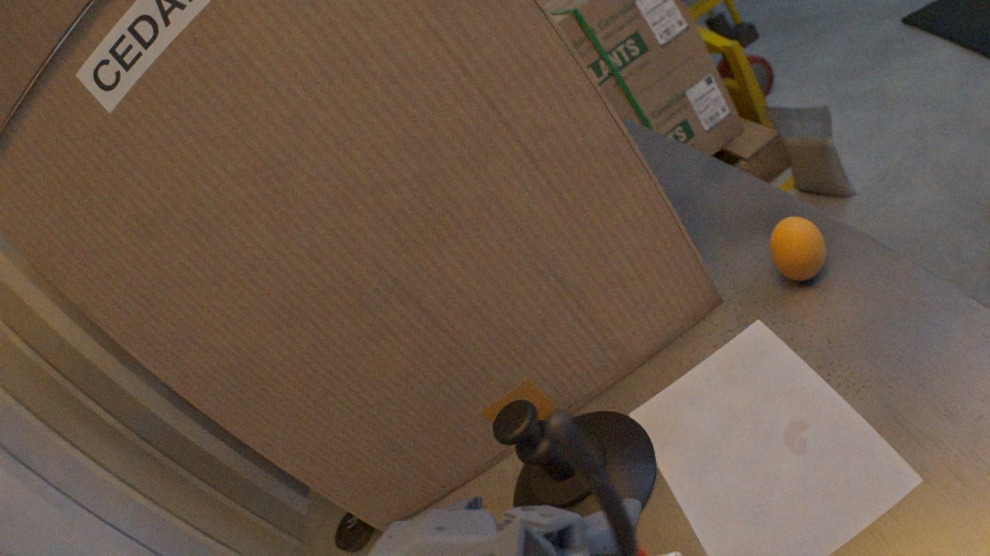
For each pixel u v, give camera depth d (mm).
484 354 381
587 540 176
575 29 1241
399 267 339
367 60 279
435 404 394
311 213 312
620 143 328
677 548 282
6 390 404
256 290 327
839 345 304
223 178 292
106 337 585
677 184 569
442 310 359
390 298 348
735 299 397
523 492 376
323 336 351
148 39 245
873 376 272
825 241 371
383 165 308
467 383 390
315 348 354
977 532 171
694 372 373
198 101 269
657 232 362
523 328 377
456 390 392
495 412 408
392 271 339
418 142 306
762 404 315
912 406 241
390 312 352
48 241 281
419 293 350
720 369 359
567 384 409
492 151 316
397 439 404
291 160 296
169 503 519
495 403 404
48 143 255
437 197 323
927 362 250
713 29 1642
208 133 278
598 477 88
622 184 341
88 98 251
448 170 317
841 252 353
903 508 208
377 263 335
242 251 314
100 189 276
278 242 316
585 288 372
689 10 1621
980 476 187
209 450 630
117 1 231
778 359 330
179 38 250
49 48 229
